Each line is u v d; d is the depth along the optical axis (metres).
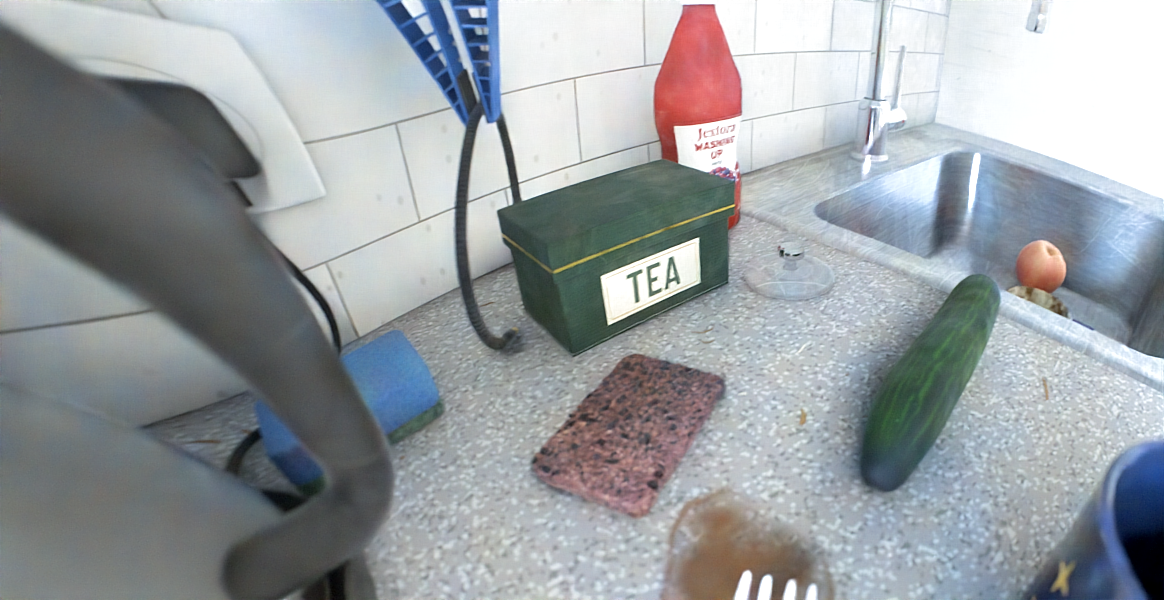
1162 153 0.693
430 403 0.251
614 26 0.370
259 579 0.119
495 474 0.233
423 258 0.337
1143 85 0.664
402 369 0.242
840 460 0.252
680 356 0.312
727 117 0.388
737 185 0.436
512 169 0.322
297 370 0.098
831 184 0.564
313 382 0.103
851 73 0.656
